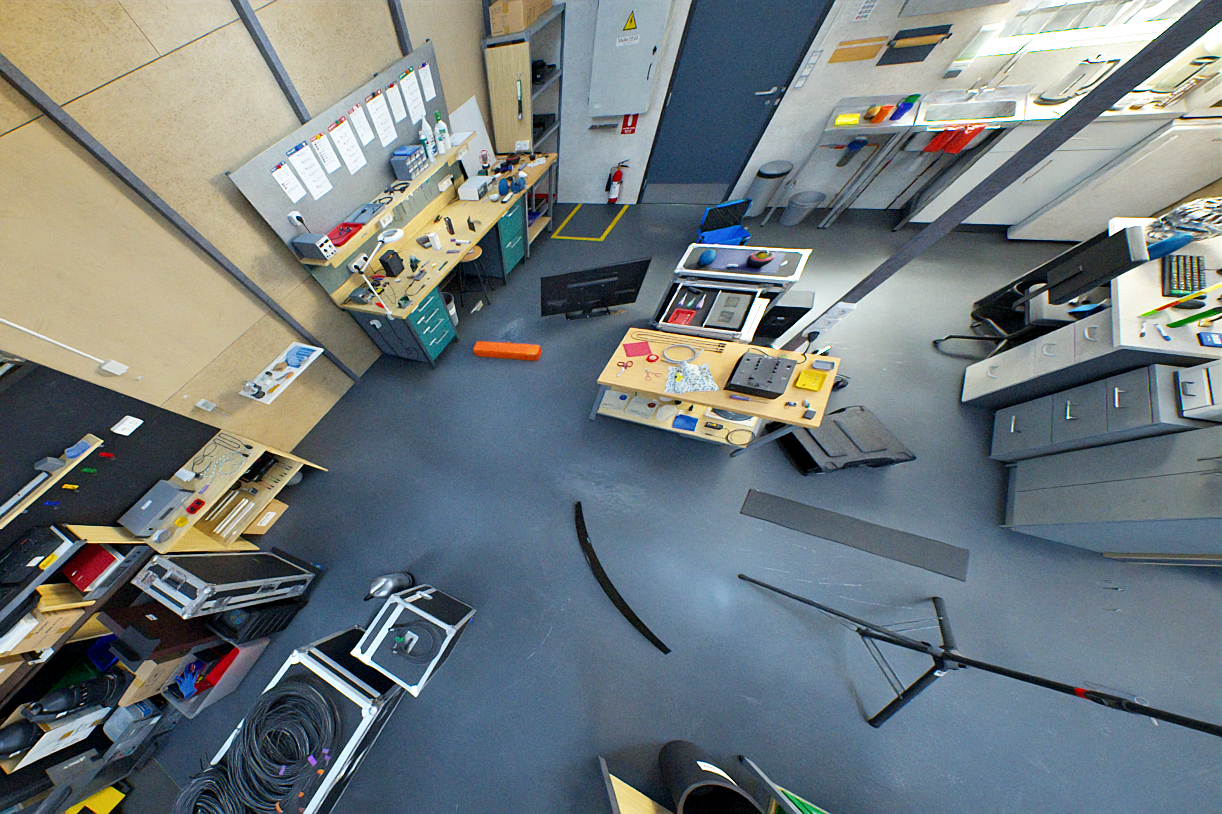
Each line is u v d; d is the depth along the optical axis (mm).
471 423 2993
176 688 2112
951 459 2122
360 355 3420
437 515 2632
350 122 2211
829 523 2085
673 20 2674
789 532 2106
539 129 3418
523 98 3010
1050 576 1774
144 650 1779
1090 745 1487
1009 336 2279
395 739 1995
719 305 2194
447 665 2126
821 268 3052
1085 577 1746
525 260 3927
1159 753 1441
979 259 2774
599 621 2078
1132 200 2346
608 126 3429
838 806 1544
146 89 1512
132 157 1572
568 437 2734
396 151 2543
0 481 1671
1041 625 1694
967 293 2648
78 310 1661
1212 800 1362
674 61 2876
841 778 1582
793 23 2478
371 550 2601
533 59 3208
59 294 1587
